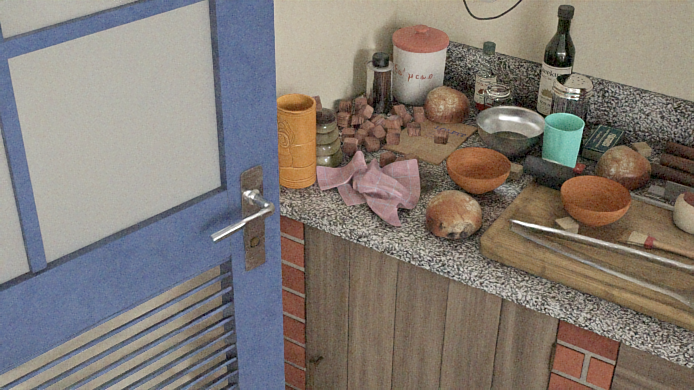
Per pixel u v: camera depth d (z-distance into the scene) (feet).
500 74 6.820
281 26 5.884
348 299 5.942
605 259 5.131
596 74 6.494
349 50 6.704
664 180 5.984
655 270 5.053
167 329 5.812
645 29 6.165
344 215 5.602
